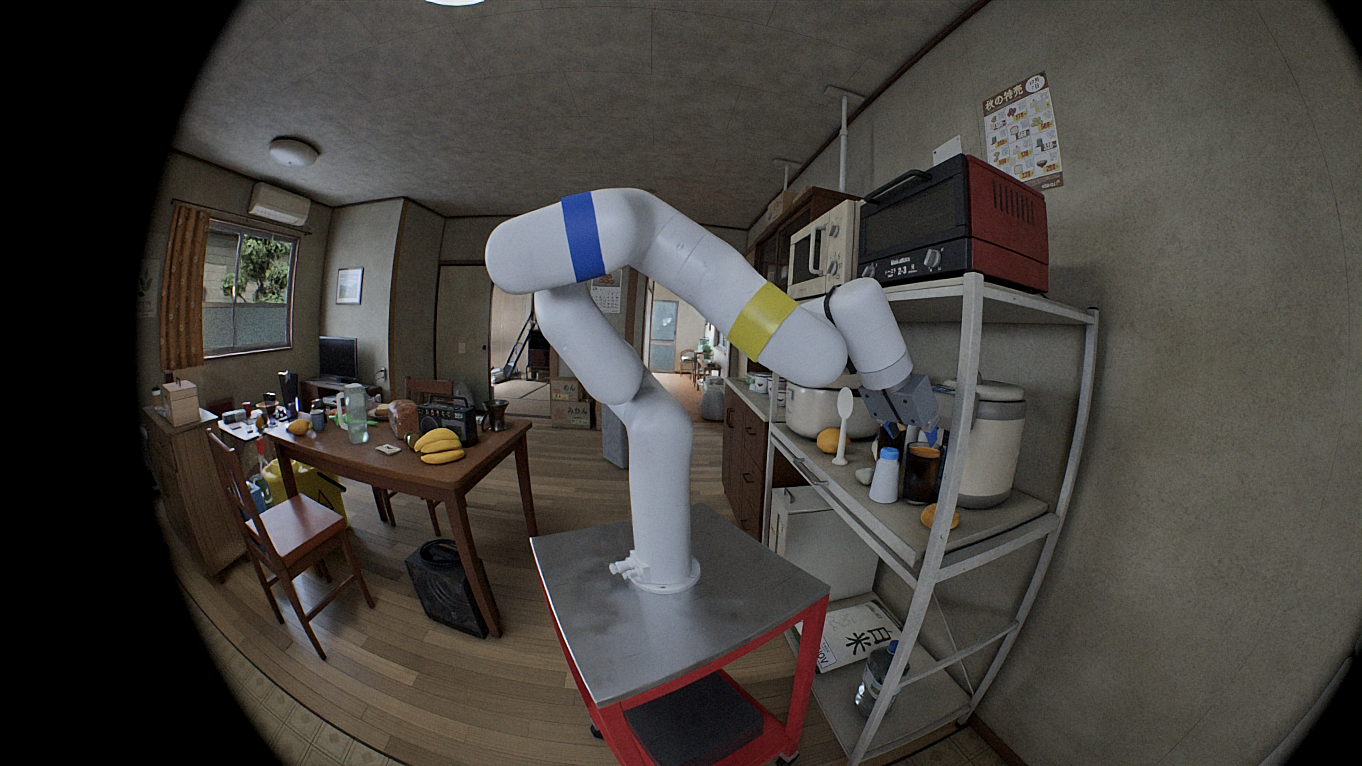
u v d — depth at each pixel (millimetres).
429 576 767
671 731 469
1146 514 422
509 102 1320
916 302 609
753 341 360
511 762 343
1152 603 341
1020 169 762
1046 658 525
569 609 382
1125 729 233
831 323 408
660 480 470
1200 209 328
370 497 1161
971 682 710
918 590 475
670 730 472
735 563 579
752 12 965
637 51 1150
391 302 2219
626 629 375
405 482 688
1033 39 607
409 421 874
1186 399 381
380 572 738
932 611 963
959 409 453
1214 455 308
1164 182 393
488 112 1350
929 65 1063
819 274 987
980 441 622
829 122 1775
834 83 1407
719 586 508
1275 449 186
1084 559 533
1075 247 634
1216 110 228
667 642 367
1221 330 314
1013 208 503
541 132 1720
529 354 5825
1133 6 291
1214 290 324
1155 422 442
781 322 351
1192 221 351
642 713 502
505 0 643
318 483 673
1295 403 158
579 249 287
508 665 687
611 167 2395
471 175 2108
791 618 465
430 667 498
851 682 795
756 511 1486
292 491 438
